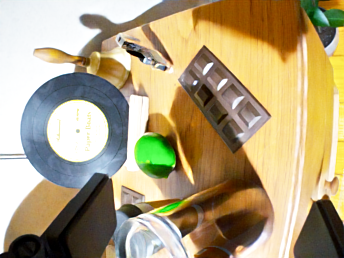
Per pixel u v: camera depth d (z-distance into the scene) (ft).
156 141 1.020
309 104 0.794
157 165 0.994
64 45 1.490
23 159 1.342
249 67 0.869
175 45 1.128
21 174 1.333
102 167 1.186
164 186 1.165
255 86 0.853
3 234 1.232
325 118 1.163
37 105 1.061
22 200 1.336
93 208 0.274
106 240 0.320
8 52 1.227
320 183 1.178
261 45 0.833
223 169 0.943
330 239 0.214
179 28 1.111
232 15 0.914
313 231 0.260
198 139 1.031
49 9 1.380
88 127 1.154
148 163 0.997
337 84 2.735
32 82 1.358
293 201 0.760
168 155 1.014
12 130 1.286
